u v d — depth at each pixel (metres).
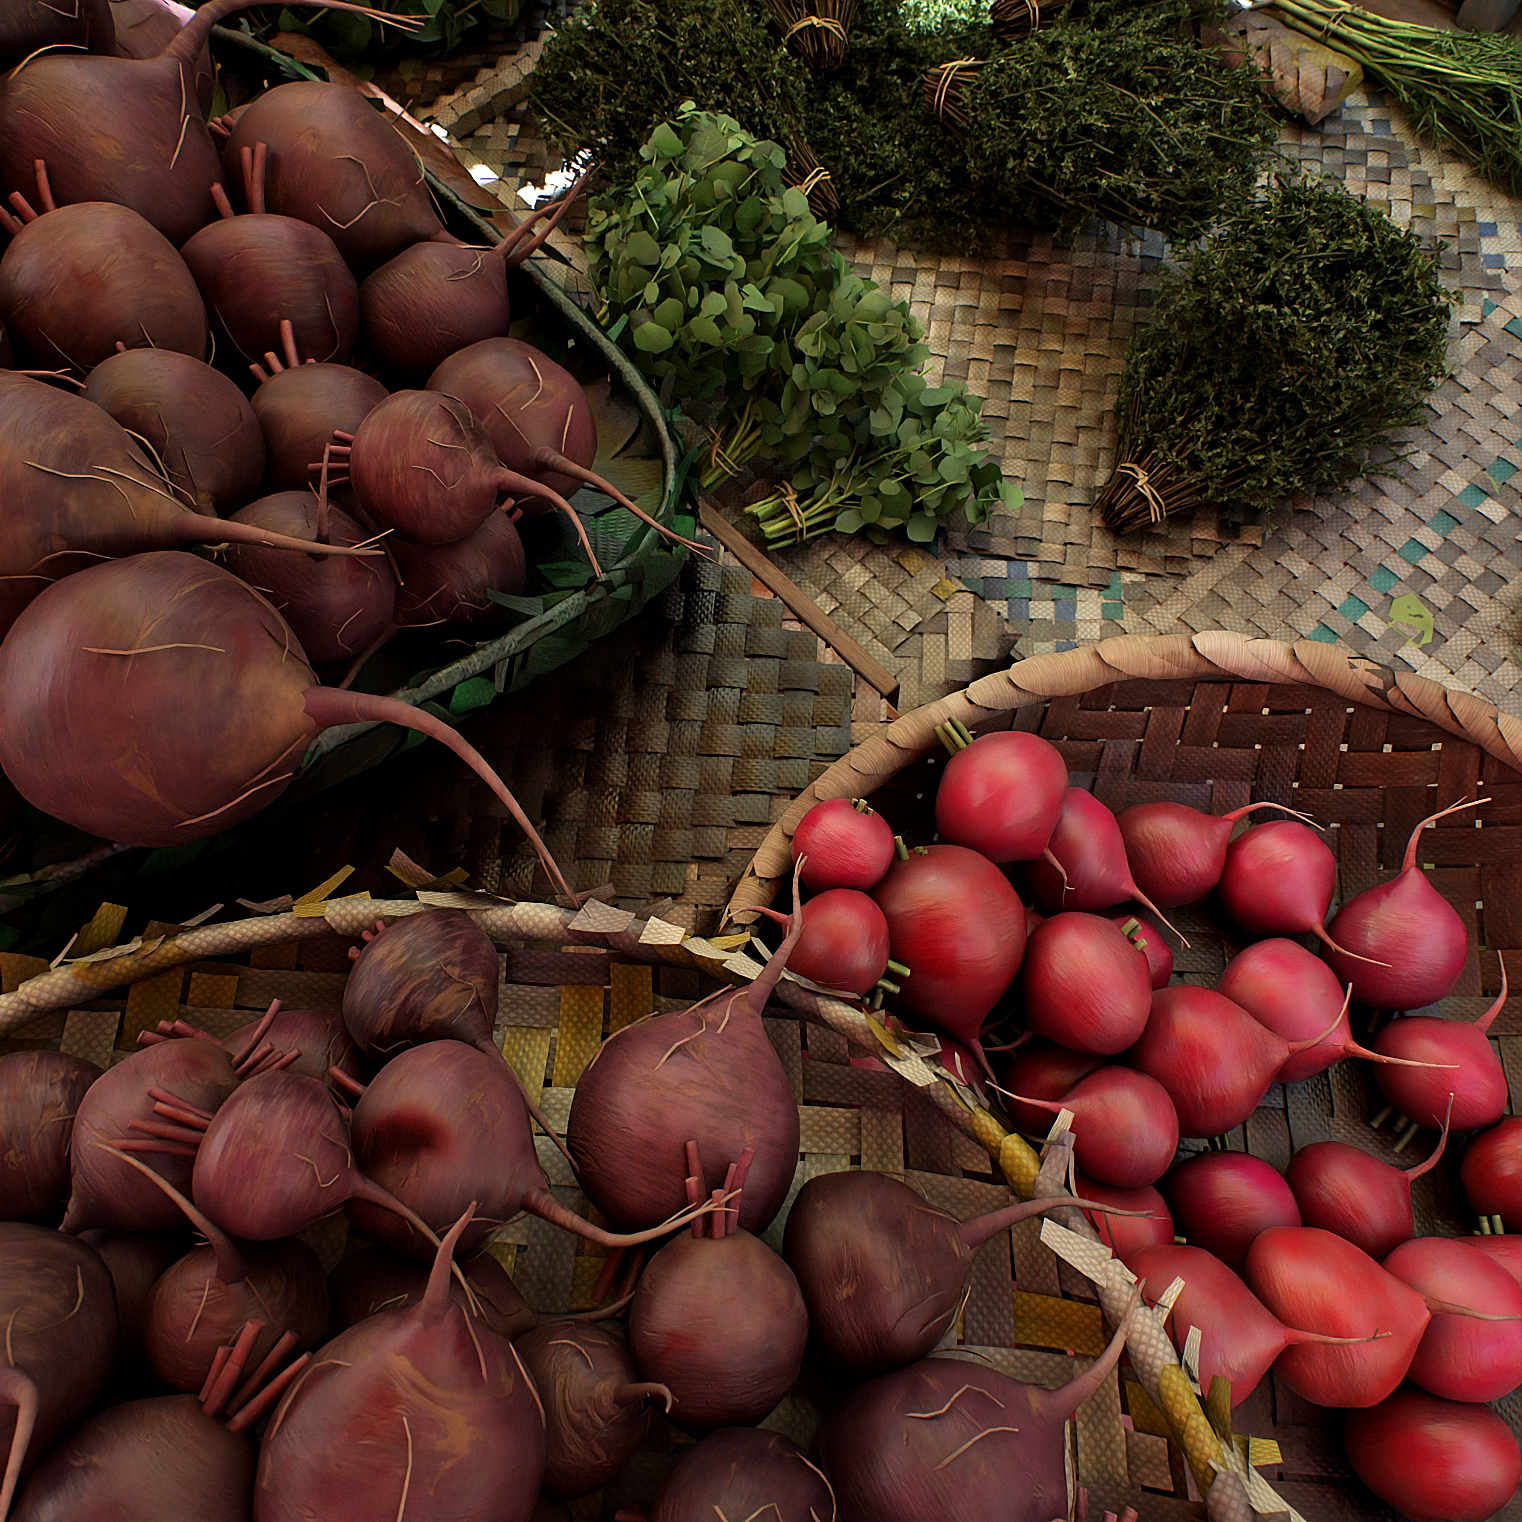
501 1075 0.333
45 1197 0.326
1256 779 0.572
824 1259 0.338
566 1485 0.306
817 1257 0.339
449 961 0.355
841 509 0.649
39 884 0.395
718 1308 0.312
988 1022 0.532
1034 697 0.539
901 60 0.774
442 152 0.782
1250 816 0.577
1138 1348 0.350
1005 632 0.650
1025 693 0.536
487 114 0.846
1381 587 0.670
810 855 0.454
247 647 0.364
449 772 0.564
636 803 0.553
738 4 0.767
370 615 0.452
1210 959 0.549
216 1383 0.285
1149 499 0.666
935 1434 0.308
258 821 0.441
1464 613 0.661
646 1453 0.355
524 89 0.746
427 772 0.565
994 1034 0.503
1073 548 0.686
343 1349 0.280
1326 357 0.590
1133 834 0.531
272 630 0.377
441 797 0.560
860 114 0.785
